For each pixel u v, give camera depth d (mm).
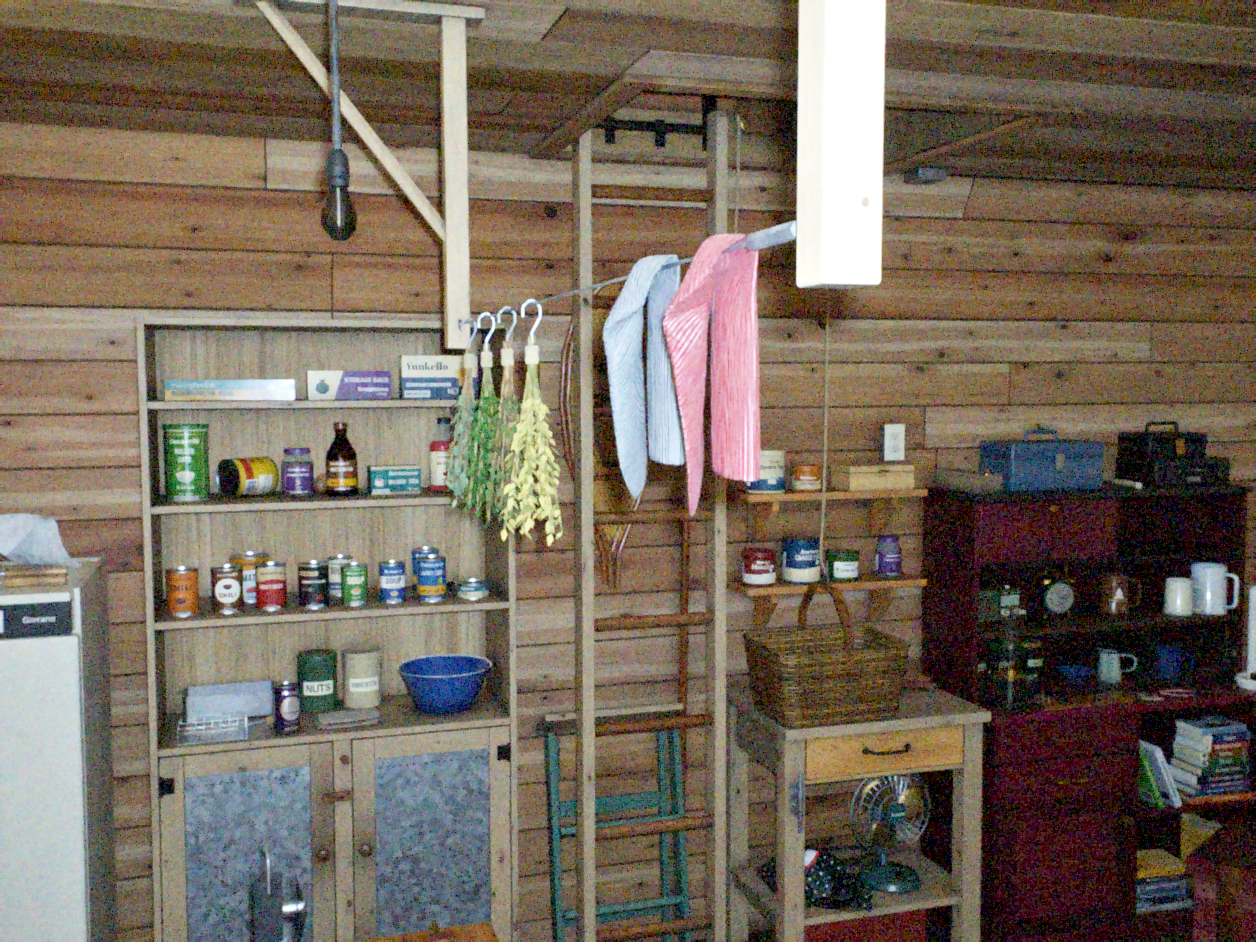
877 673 3358
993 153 3277
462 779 3187
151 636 2927
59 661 2607
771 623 3806
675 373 884
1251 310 4246
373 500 3060
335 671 3307
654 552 3673
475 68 2364
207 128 2922
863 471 3697
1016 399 4015
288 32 1908
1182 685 3927
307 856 3082
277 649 3348
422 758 3152
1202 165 3497
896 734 3422
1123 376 4133
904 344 3878
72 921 2652
